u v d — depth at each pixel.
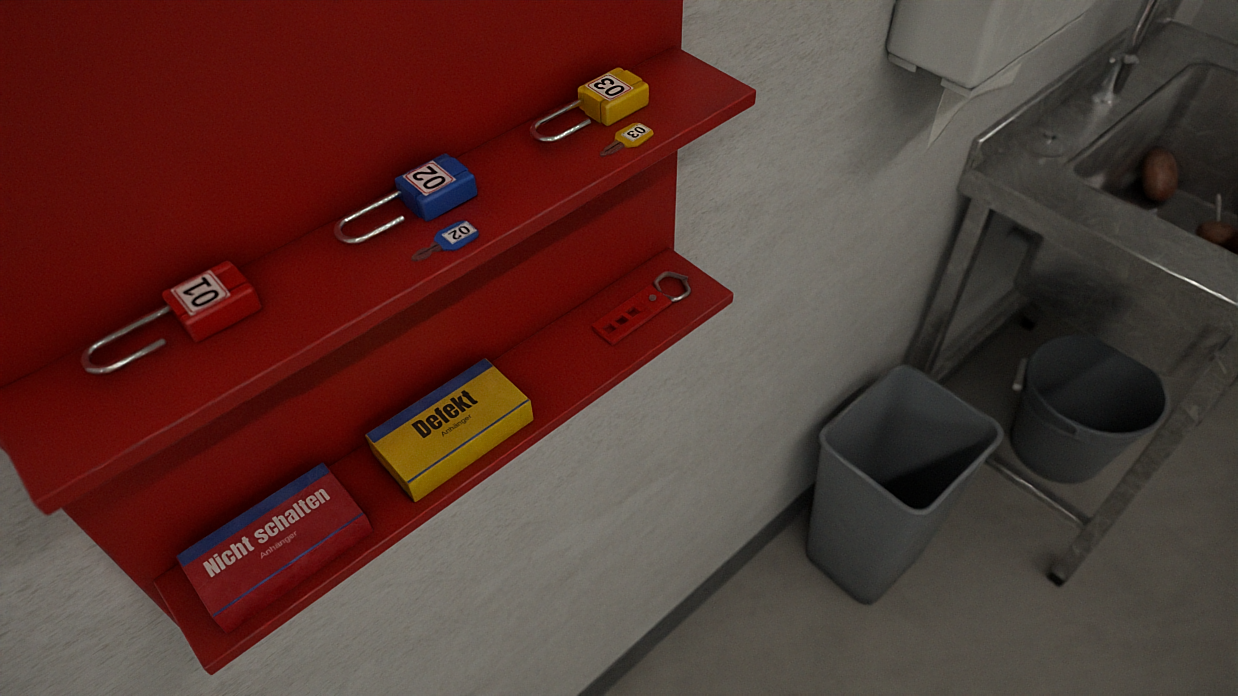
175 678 0.810
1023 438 2.034
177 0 0.470
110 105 0.477
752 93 0.716
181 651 0.794
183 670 0.811
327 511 0.704
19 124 0.453
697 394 1.249
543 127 0.689
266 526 0.696
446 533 0.993
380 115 0.599
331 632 0.946
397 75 0.590
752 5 0.830
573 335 0.864
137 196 0.516
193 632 0.671
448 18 0.592
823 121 1.050
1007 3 0.917
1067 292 1.557
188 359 0.537
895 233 1.422
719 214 1.006
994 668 1.765
